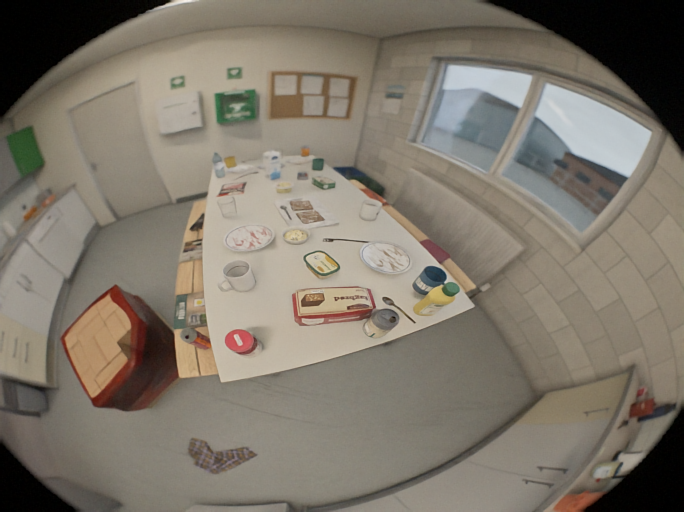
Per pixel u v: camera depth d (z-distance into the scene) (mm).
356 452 790
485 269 1301
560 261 804
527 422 655
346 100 1557
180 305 838
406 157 1671
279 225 824
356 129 2007
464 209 1291
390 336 555
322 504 499
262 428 854
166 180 1820
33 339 535
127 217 1966
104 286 1293
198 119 1227
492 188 1075
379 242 781
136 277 1401
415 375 1132
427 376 1127
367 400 1020
